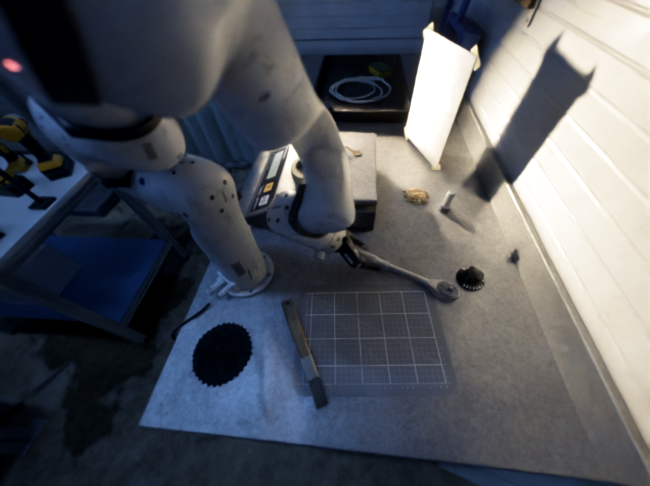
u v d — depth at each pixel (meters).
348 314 0.526
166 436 1.109
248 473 1.026
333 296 0.551
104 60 0.110
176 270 1.625
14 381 1.265
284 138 0.226
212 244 0.419
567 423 0.407
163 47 0.110
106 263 1.395
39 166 0.933
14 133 0.832
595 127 0.421
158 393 0.454
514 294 0.542
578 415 0.410
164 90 0.125
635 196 0.356
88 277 1.344
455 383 0.444
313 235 0.399
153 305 1.485
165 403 0.444
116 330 1.172
